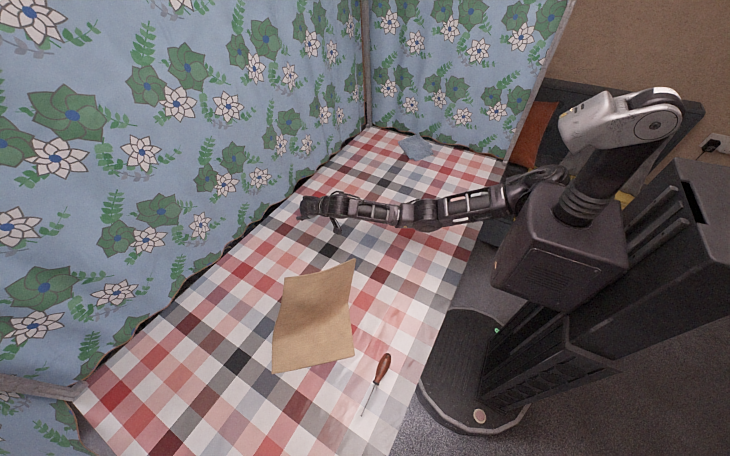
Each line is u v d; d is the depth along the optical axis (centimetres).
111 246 62.4
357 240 93.0
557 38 83.5
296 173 111.8
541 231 46.5
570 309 53.8
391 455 116.6
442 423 114.9
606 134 35.1
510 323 101.3
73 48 47.0
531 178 62.0
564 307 54.2
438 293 79.1
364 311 76.2
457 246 90.1
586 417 123.4
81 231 56.4
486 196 69.7
